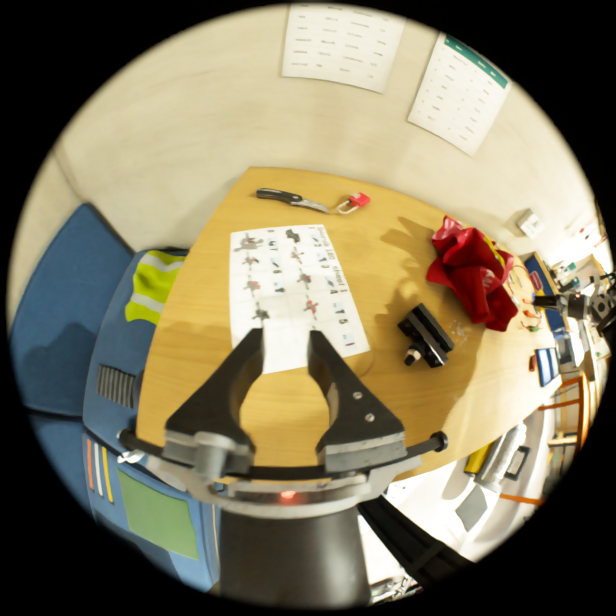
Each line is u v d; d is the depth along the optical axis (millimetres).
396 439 65
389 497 292
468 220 418
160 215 477
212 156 327
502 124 120
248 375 102
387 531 126
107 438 254
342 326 202
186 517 213
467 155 244
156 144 248
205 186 408
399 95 176
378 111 223
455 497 542
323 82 178
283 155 344
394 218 325
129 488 195
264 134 291
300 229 265
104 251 443
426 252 292
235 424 65
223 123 251
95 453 200
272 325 192
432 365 188
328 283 226
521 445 398
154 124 194
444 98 143
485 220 392
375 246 272
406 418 162
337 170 376
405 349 200
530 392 184
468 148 225
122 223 466
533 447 613
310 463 134
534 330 252
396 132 258
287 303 206
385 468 58
